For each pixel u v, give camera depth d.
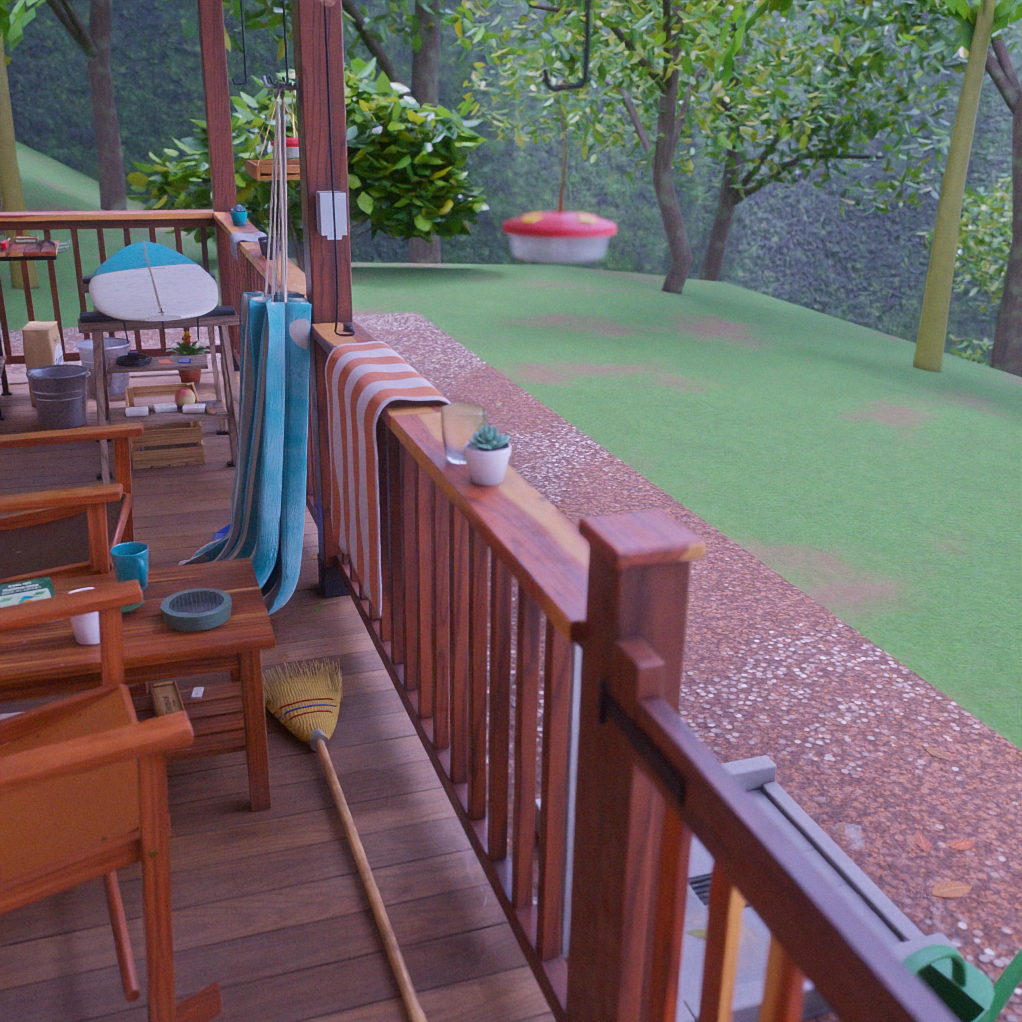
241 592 2.591
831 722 2.951
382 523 2.898
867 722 2.956
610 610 1.383
